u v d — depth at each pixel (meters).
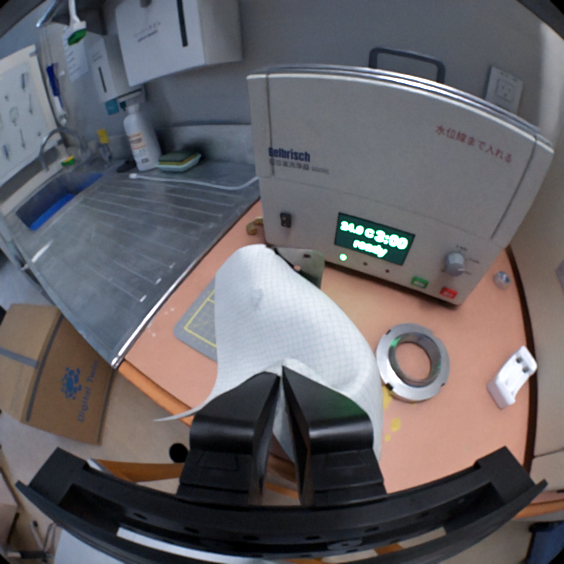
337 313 0.175
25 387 0.495
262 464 0.080
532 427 0.154
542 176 0.112
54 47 0.390
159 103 0.551
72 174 0.844
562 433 0.092
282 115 0.202
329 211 0.265
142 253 0.384
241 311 0.213
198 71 0.440
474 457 0.158
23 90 0.465
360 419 0.062
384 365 0.232
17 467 0.556
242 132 0.523
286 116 0.201
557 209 0.188
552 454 0.091
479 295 0.292
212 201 0.474
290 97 0.184
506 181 0.140
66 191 0.968
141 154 0.592
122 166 0.700
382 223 0.243
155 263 0.368
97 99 0.599
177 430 0.901
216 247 0.380
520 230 0.300
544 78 0.129
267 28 0.315
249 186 0.504
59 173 0.914
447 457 0.167
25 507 0.392
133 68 0.346
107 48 0.327
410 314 0.283
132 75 0.362
